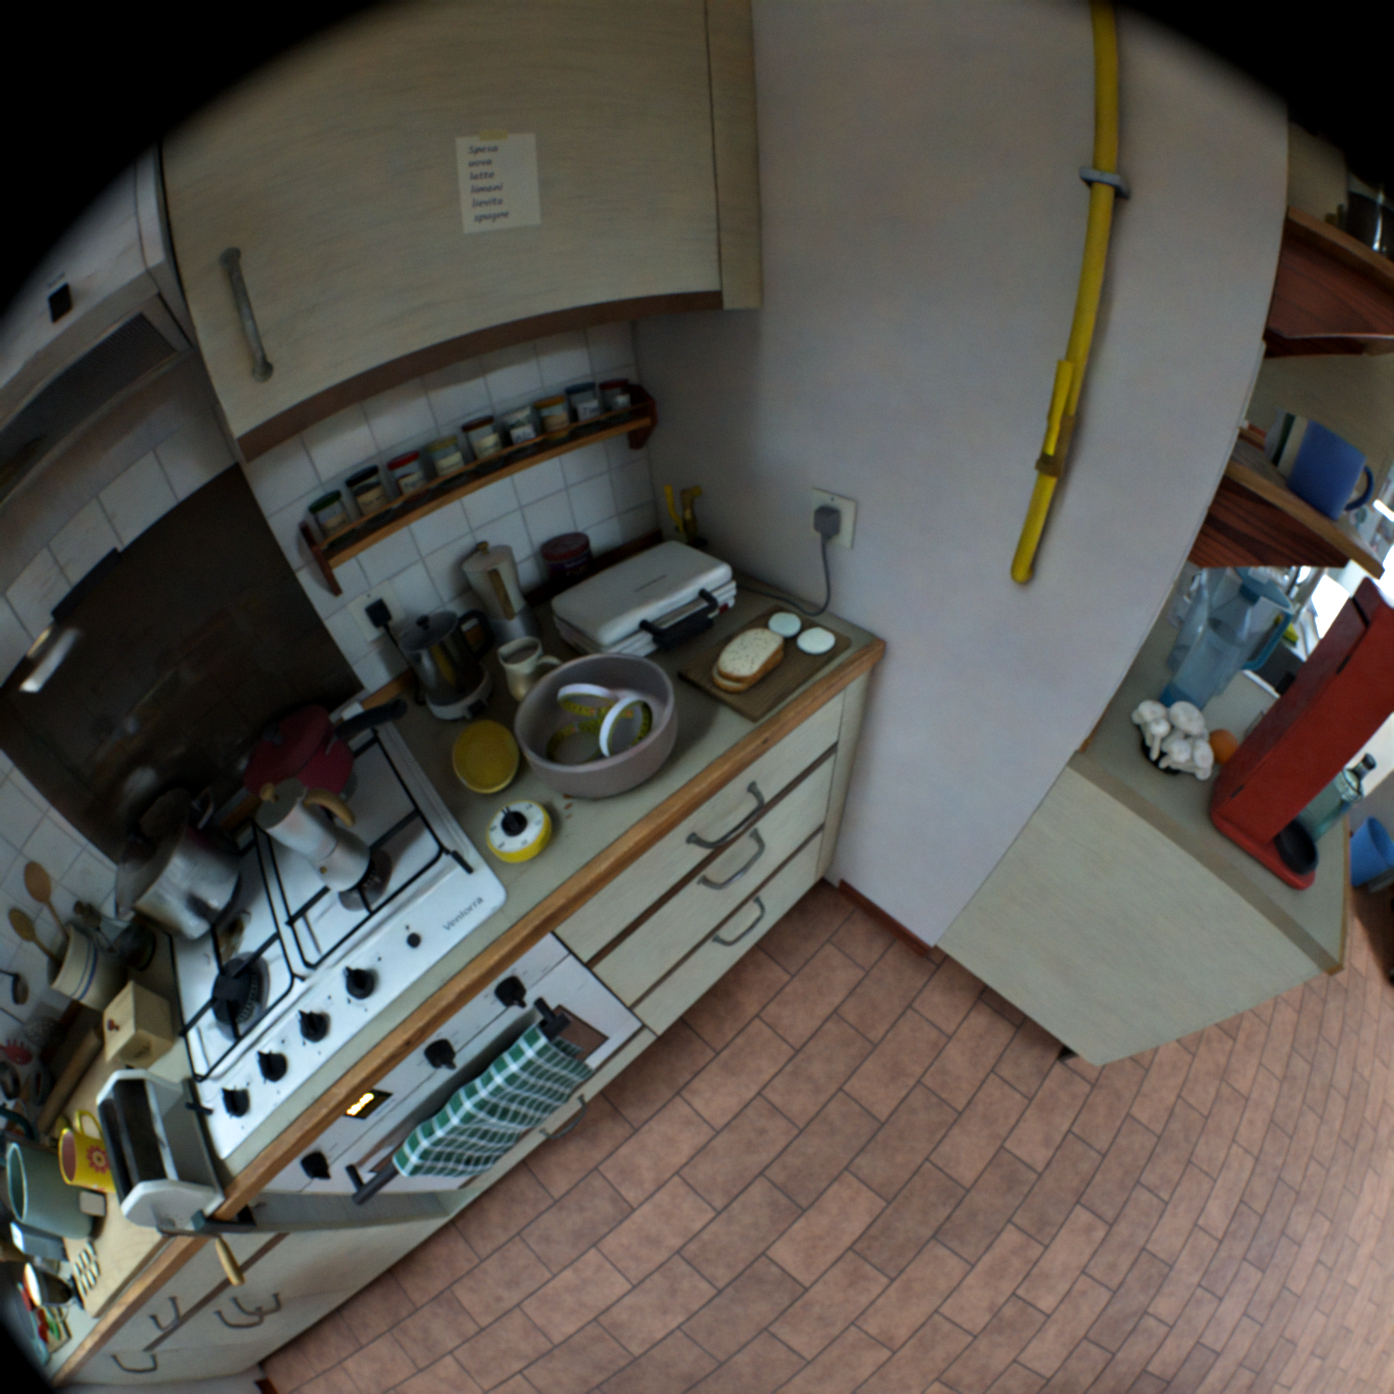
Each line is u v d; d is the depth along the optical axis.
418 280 0.250
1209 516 0.390
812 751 0.903
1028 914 0.979
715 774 0.668
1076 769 0.694
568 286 0.351
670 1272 0.964
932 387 0.474
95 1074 0.347
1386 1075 0.880
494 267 0.287
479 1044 0.633
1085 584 0.515
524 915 0.564
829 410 0.591
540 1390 0.737
